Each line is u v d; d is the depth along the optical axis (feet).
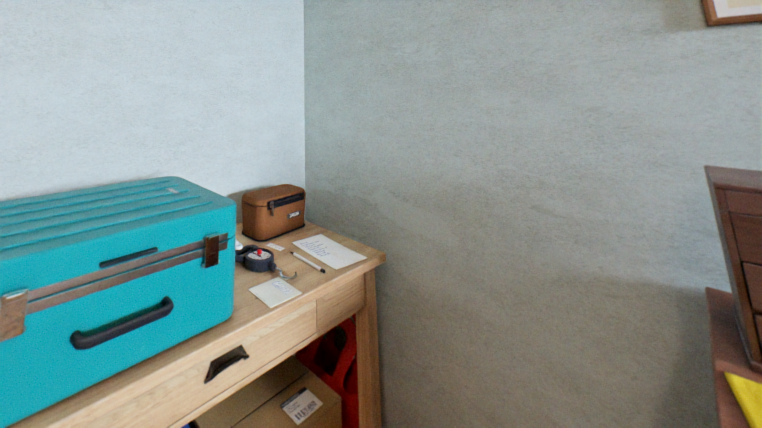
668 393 2.295
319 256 3.310
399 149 3.960
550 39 3.030
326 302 2.959
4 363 1.608
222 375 2.284
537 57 3.084
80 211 2.347
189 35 4.139
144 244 2.072
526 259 2.954
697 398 2.206
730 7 2.297
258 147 4.553
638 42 2.617
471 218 3.312
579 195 2.754
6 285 1.651
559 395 2.690
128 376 1.903
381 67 4.281
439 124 3.656
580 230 2.723
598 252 2.631
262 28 4.893
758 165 2.149
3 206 2.394
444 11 3.775
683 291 2.304
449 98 3.614
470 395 3.130
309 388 3.308
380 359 3.804
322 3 5.199
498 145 3.222
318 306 2.896
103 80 3.454
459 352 3.240
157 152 3.696
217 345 2.182
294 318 2.722
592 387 2.562
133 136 3.562
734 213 1.624
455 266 3.362
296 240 3.672
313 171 4.896
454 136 3.527
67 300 1.788
